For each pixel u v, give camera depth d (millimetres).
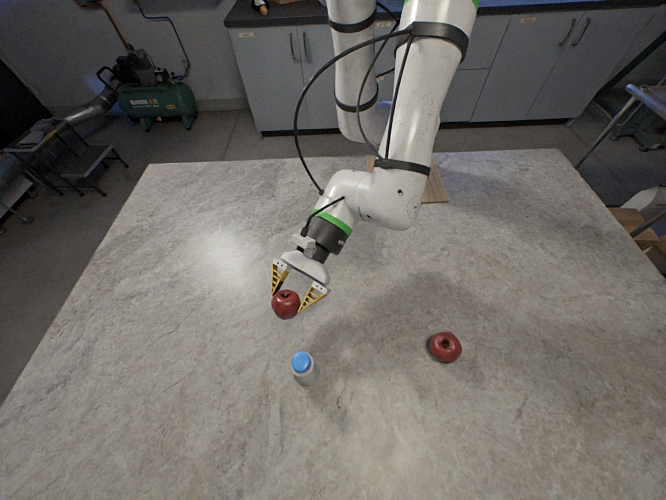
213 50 2402
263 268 783
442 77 444
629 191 1950
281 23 1755
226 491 503
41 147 2071
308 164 1051
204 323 694
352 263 781
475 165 1009
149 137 2604
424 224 855
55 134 2102
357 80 674
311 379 574
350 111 751
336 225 566
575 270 740
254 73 2020
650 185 1976
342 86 701
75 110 2249
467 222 853
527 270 746
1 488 518
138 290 757
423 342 645
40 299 1626
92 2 2122
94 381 623
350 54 615
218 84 2637
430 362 619
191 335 677
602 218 841
